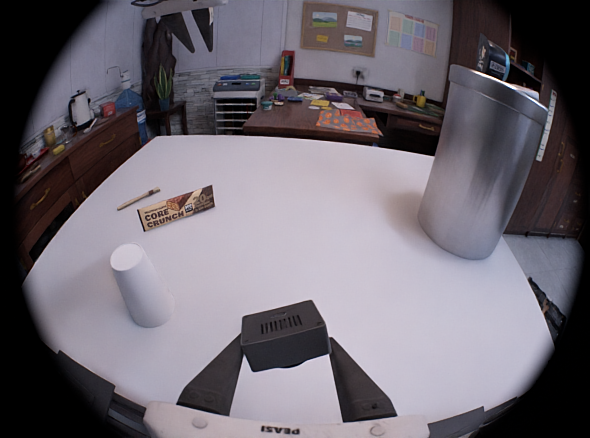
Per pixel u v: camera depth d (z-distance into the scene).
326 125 1.143
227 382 0.106
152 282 0.334
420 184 0.793
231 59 1.991
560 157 1.303
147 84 1.816
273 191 0.696
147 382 0.269
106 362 0.271
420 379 0.305
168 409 0.071
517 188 0.405
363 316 0.407
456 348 0.342
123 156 1.354
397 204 0.686
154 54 1.686
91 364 0.256
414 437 0.065
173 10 0.209
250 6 1.696
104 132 1.110
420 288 0.455
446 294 0.441
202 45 1.900
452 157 0.473
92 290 0.375
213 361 0.123
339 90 2.030
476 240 0.487
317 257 0.514
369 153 0.955
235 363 0.127
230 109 2.121
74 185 0.922
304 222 0.600
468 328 0.372
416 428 0.069
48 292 0.331
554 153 1.303
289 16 1.762
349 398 0.102
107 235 0.504
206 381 0.102
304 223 0.597
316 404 0.283
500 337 0.342
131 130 1.383
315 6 1.688
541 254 1.606
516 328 0.350
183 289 0.422
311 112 1.343
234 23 1.790
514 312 0.383
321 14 1.730
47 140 0.881
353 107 1.536
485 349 0.329
